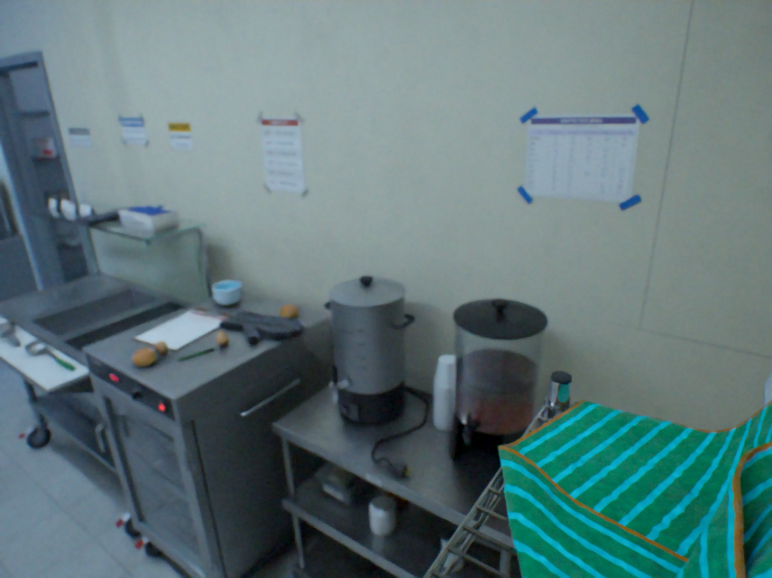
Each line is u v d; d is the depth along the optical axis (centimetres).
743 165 108.4
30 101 431.9
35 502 241.7
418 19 141.5
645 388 136.7
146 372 157.9
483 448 149.8
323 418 166.1
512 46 129.0
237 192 212.0
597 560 36.6
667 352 130.3
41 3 258.4
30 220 368.6
